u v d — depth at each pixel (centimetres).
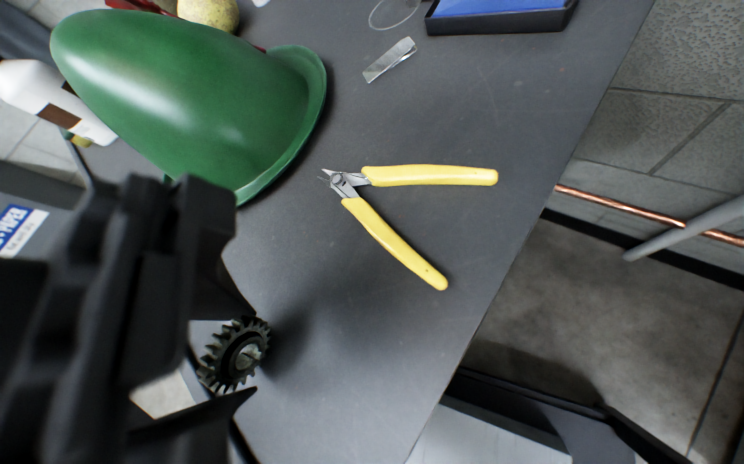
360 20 27.9
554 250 89.9
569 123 14.9
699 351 68.4
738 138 38.5
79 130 41.6
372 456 12.7
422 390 12.9
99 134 43.0
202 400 17.2
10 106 111.3
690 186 50.0
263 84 22.3
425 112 19.5
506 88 17.5
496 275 13.5
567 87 15.8
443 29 21.2
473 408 68.1
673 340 70.9
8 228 98.0
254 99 21.8
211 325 20.1
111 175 39.8
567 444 61.2
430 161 17.7
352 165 20.5
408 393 13.1
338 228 18.7
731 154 41.0
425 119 19.3
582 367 76.2
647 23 32.8
